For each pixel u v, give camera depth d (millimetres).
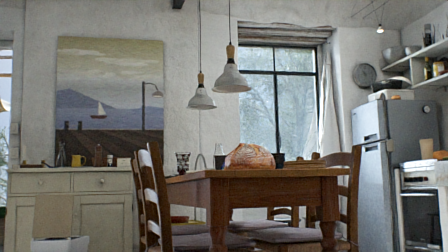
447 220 3368
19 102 4038
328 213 1899
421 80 4358
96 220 3590
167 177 2875
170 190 2822
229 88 2783
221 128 4399
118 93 4135
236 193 1822
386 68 4761
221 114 4418
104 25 4222
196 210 3935
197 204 2046
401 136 4133
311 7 4733
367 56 4847
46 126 3993
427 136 4190
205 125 4369
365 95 4778
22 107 3989
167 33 4343
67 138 3988
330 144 4731
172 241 1867
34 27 4088
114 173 3667
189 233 2526
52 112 4020
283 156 2392
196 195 2070
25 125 3961
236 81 2600
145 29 4302
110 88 4126
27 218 3486
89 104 4067
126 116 4122
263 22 4659
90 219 3581
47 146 3972
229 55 2696
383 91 4331
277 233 2200
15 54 4086
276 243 2218
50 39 4103
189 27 4398
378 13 4882
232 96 4466
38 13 4112
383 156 4070
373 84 4493
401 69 4816
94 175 3632
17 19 4132
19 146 3989
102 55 4151
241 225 2864
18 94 4045
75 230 3545
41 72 4049
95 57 4135
